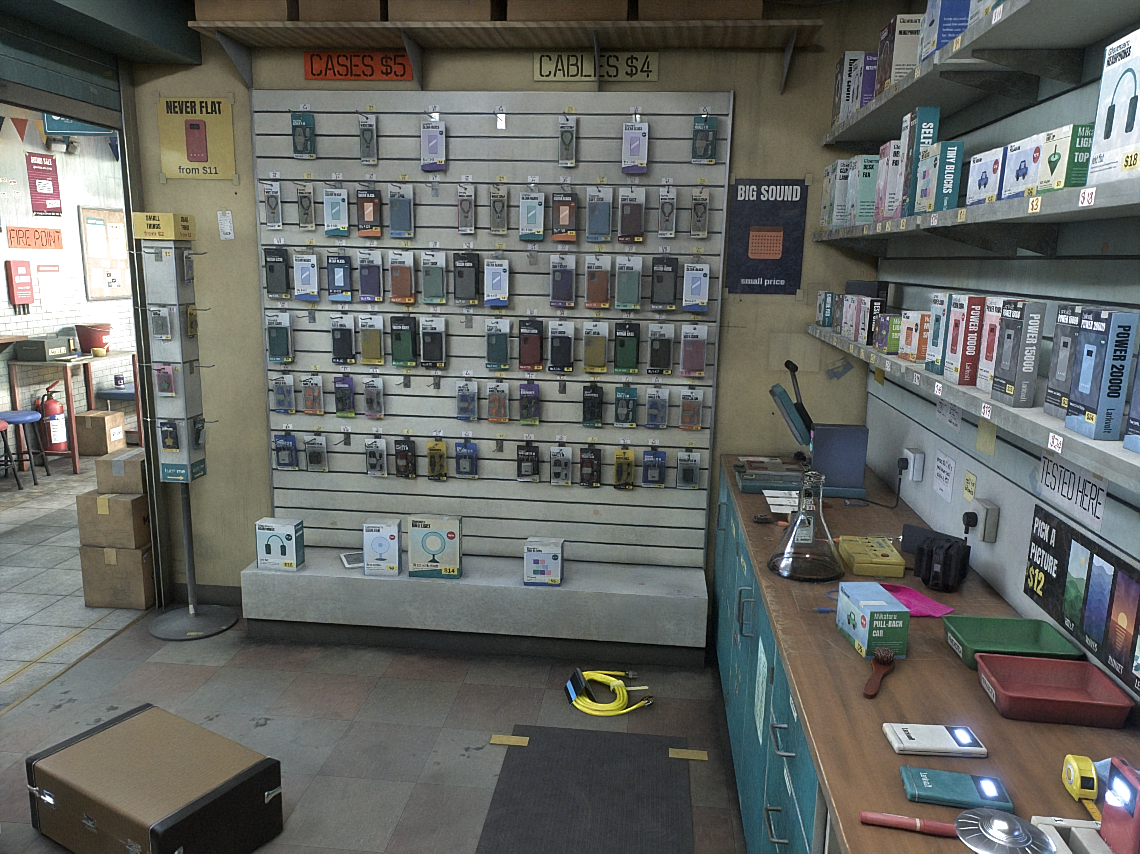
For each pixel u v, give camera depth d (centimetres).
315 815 239.0
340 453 356.7
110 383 688.6
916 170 208.0
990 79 192.2
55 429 606.0
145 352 350.4
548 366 335.2
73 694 301.2
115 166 684.6
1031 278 190.4
